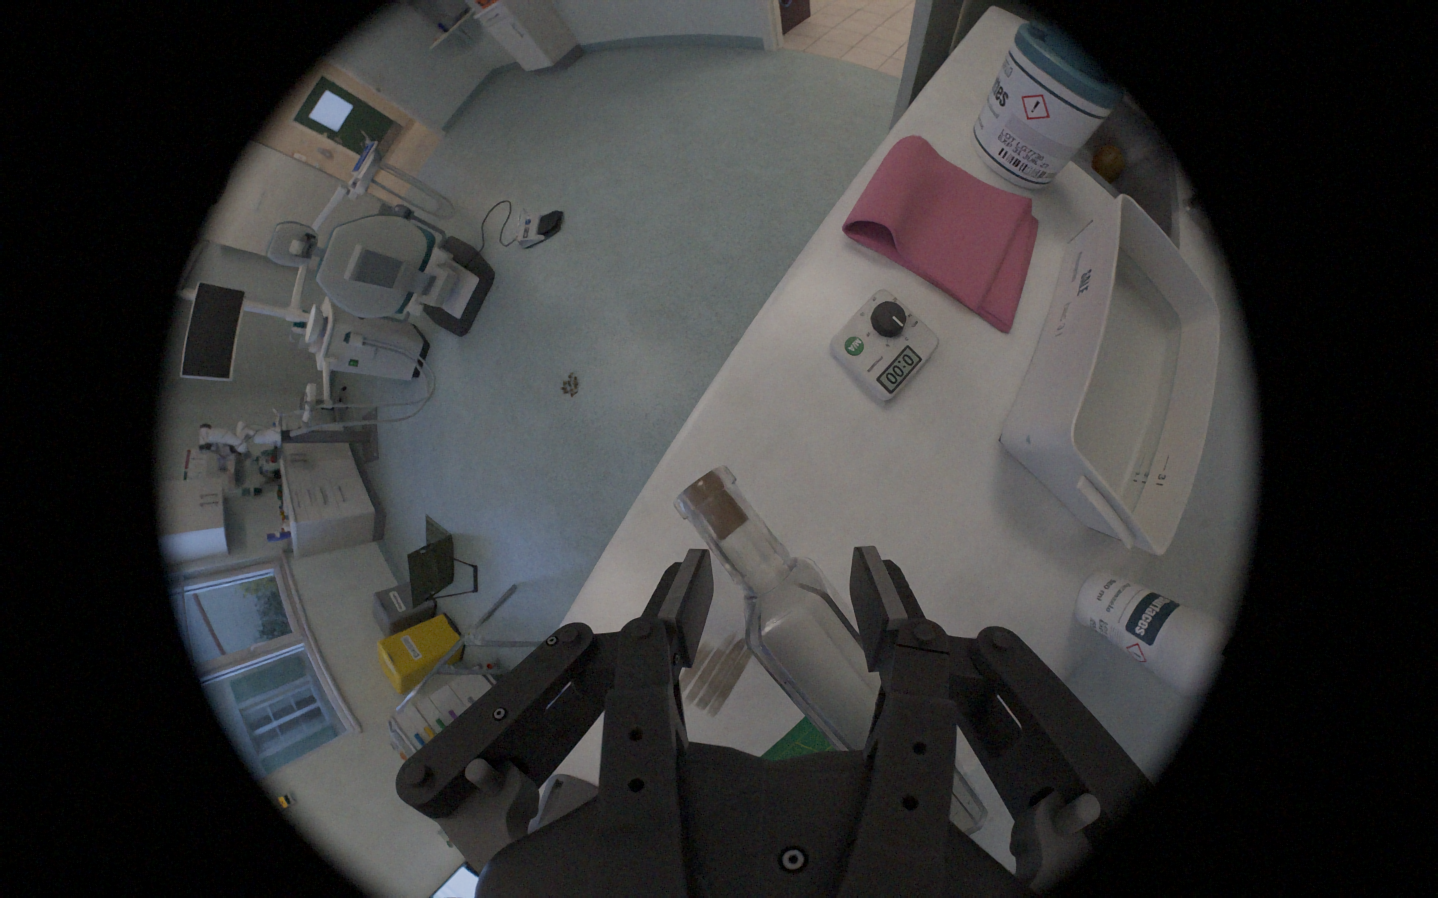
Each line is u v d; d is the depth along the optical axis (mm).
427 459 1735
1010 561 224
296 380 2014
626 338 1289
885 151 236
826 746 271
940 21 259
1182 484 94
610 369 1312
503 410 1495
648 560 321
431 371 1677
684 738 55
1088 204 160
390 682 1237
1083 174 153
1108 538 184
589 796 349
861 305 259
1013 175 184
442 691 1180
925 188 211
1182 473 96
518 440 1467
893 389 238
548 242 1410
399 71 957
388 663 1176
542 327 1414
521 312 1456
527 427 1447
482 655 1680
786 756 283
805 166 1054
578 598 351
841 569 271
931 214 220
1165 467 116
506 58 1500
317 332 945
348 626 1272
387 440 1942
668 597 84
